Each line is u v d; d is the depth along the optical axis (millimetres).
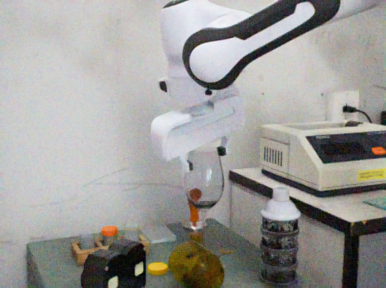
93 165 1254
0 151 1166
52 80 1188
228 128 1065
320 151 1150
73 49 1196
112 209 1290
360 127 1274
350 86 1522
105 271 855
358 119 1551
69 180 1237
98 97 1235
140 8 1243
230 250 1154
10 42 1141
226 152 1092
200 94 975
